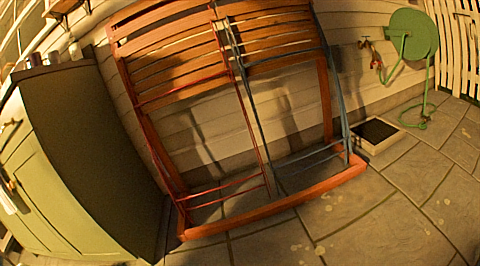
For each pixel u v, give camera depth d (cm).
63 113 41.0
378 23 80.7
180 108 85.2
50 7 34.2
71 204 38.0
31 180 32.0
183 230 70.5
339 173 73.1
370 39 85.0
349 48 86.6
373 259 38.3
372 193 61.3
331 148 96.6
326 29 79.8
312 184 79.9
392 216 47.6
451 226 25.9
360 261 40.2
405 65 98.0
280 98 93.0
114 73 71.0
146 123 75.8
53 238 44.4
